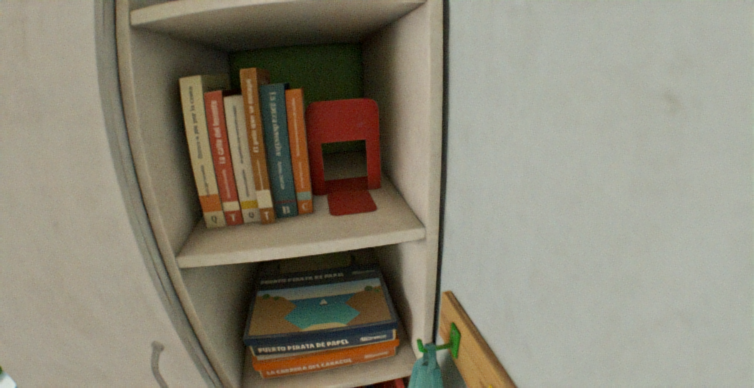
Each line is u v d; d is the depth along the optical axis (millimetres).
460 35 327
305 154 447
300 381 502
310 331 499
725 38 82
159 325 329
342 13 381
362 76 797
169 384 365
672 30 108
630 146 149
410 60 415
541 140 227
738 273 88
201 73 491
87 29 199
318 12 362
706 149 103
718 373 89
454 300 416
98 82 223
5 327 240
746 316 81
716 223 100
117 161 263
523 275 266
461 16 316
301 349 506
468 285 383
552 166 218
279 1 287
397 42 463
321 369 527
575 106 187
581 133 186
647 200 141
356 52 771
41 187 226
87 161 242
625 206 156
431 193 411
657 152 132
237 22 355
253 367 521
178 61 386
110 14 224
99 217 264
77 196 248
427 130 385
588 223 187
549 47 200
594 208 181
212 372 415
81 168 241
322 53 748
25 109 193
